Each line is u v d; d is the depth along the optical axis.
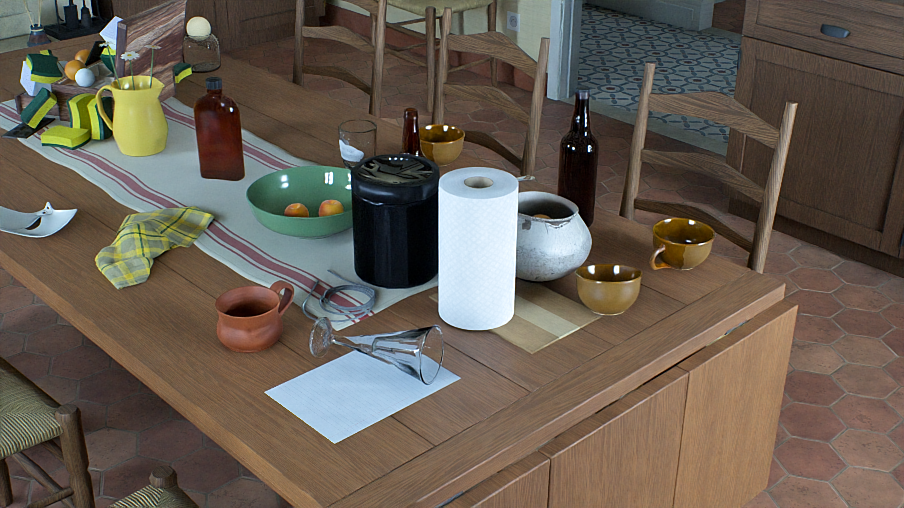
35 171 2.350
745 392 1.906
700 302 1.876
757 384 1.928
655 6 6.200
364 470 1.472
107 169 2.358
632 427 1.676
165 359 1.707
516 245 1.843
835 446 2.775
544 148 4.522
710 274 1.965
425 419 1.574
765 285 1.931
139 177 2.322
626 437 1.673
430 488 1.440
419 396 1.624
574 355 1.726
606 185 4.196
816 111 3.543
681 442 1.806
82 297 1.875
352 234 2.093
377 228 1.854
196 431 2.809
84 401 2.921
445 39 2.930
